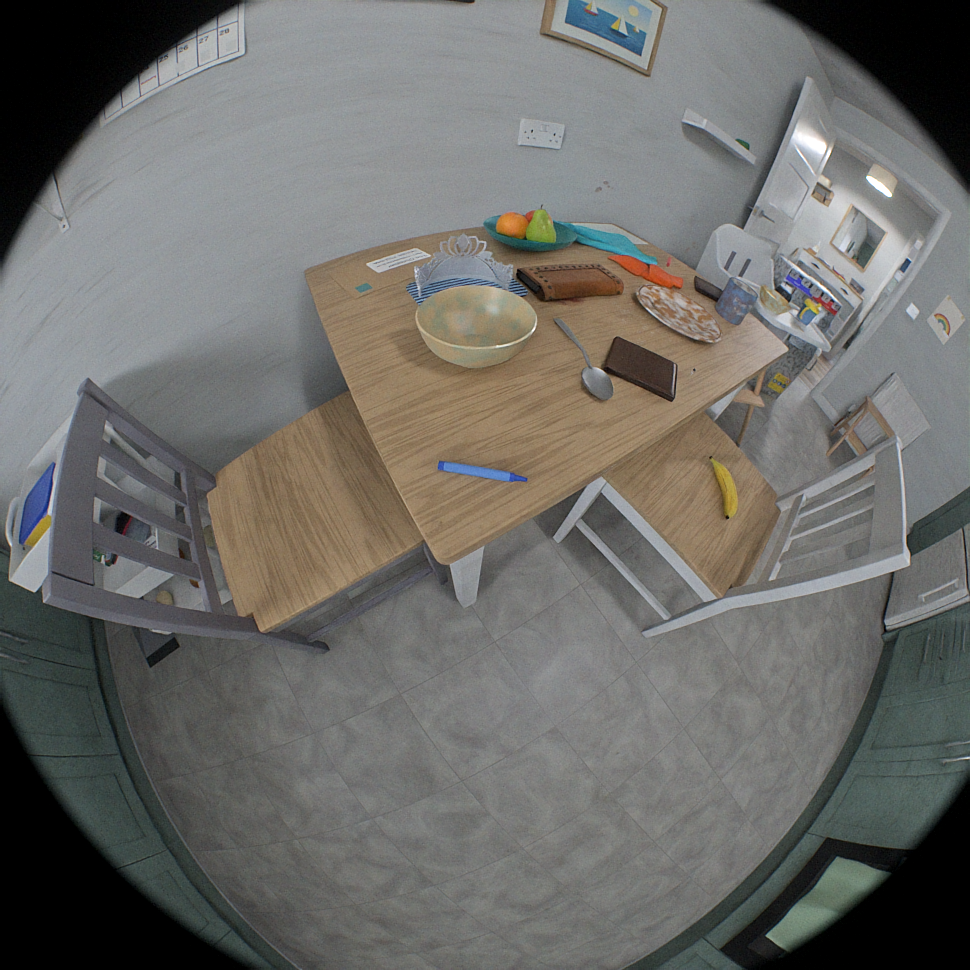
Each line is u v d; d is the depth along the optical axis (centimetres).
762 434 151.3
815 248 181.5
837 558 117.7
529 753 75.8
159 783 37.5
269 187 36.8
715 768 71.5
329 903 33.0
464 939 31.8
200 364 56.9
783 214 110.0
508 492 33.3
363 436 67.6
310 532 56.1
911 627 73.0
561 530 102.0
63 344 20.5
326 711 74.3
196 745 54.4
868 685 80.7
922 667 48.7
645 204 91.0
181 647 71.0
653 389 42.5
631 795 68.4
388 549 56.8
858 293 162.3
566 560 107.0
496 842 58.7
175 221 27.6
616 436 38.4
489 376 40.9
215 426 73.1
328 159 39.2
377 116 35.4
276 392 81.0
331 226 53.7
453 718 79.4
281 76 16.1
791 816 52.3
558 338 46.5
